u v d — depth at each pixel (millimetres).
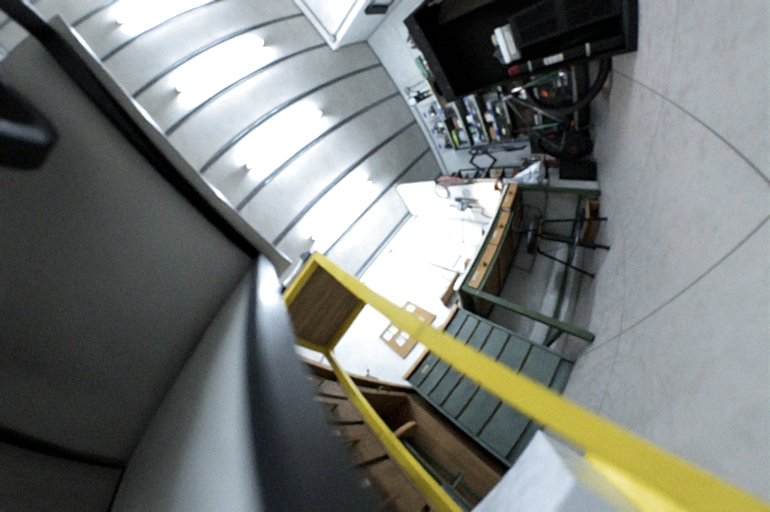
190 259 219
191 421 76
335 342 636
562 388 514
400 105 2590
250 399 53
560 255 1247
